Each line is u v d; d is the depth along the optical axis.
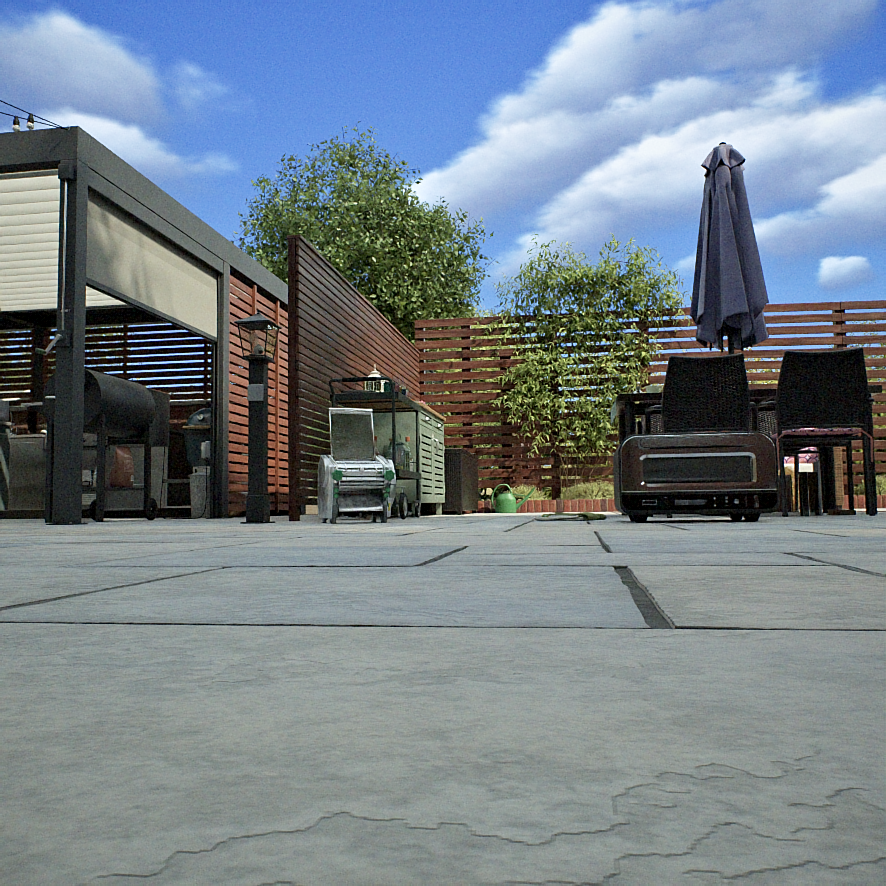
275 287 8.569
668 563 1.137
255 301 8.066
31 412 9.788
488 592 0.793
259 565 1.206
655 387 4.978
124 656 0.473
